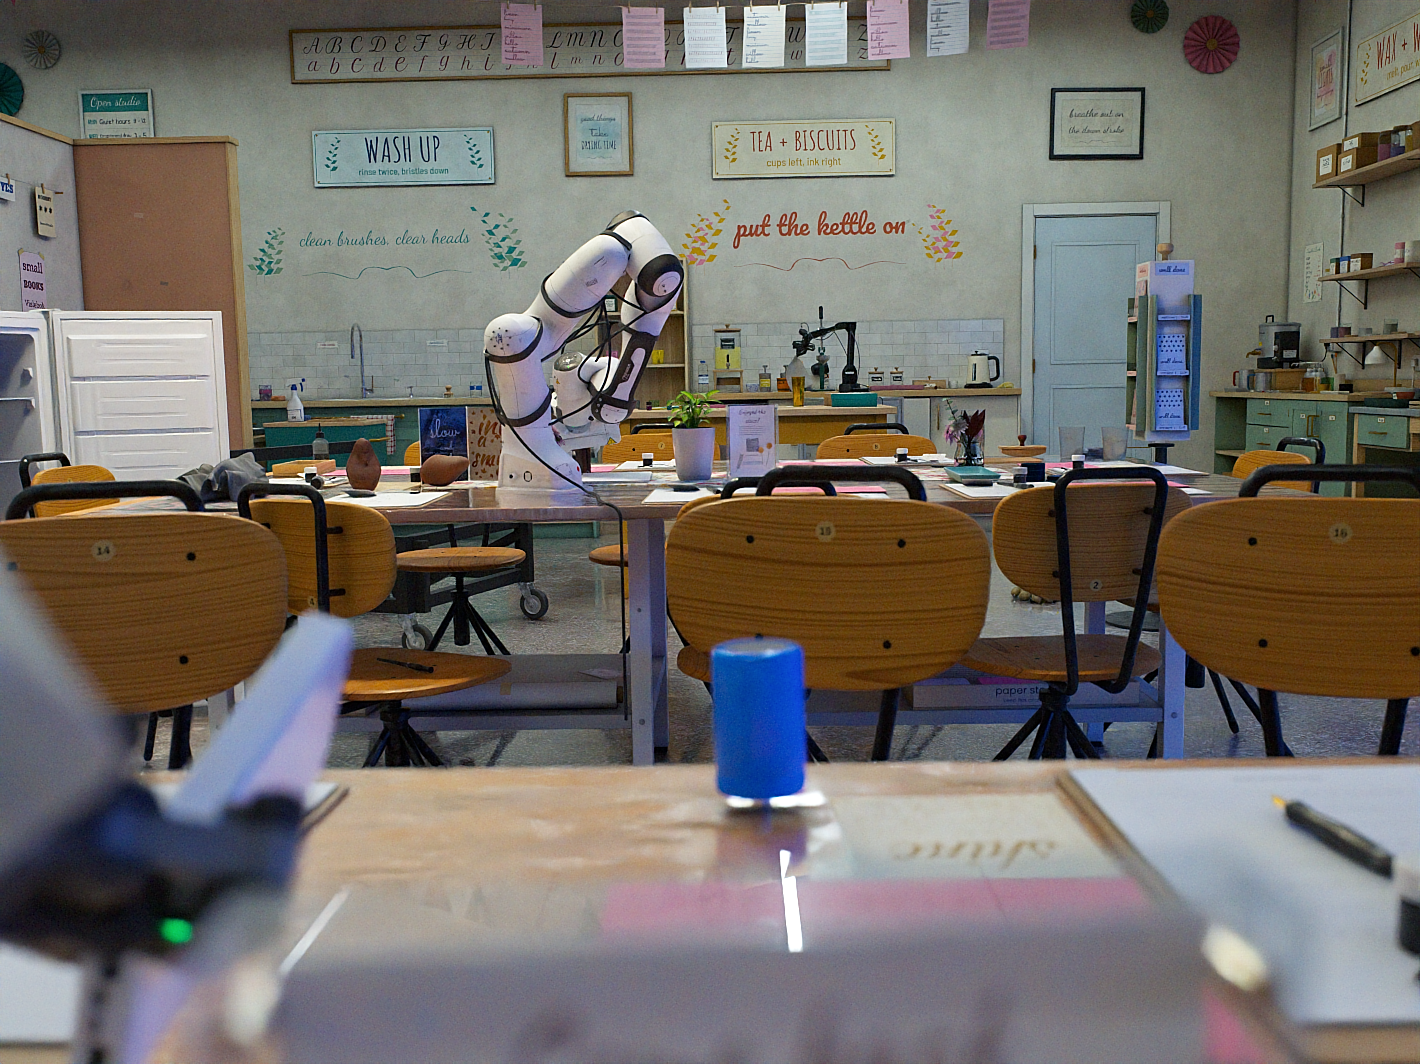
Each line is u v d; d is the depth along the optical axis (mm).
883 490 2772
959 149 8687
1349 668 1467
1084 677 2482
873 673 1504
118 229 6379
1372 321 7603
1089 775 769
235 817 261
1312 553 1481
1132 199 8703
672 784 788
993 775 794
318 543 2318
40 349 3841
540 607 5586
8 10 8701
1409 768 774
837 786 778
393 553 2341
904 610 1488
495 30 8647
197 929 289
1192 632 1514
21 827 148
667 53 8643
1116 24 8578
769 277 8806
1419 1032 472
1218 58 8583
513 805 754
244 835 249
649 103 8691
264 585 1496
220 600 1489
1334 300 8079
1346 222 7905
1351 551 1468
